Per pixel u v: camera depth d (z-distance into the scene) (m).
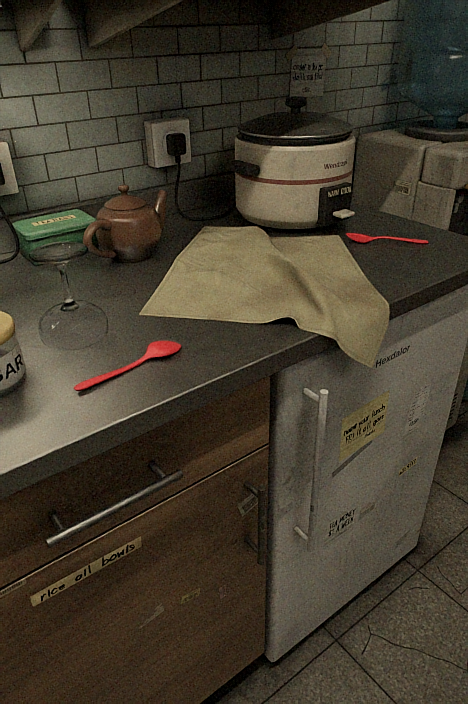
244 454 0.777
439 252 0.955
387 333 0.858
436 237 1.020
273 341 0.701
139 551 0.724
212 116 1.143
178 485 0.716
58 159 0.987
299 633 1.154
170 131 1.058
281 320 0.750
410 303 0.824
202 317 0.758
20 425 0.563
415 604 1.296
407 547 1.345
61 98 0.946
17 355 0.609
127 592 0.746
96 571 0.688
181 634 0.880
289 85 1.230
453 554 1.415
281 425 0.791
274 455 0.829
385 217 1.127
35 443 0.538
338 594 1.196
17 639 0.653
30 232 0.900
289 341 0.700
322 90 1.292
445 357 1.023
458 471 1.672
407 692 1.128
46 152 0.969
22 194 0.974
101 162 1.038
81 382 0.615
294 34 1.181
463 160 1.203
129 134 1.049
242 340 0.705
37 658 0.689
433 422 1.117
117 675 0.817
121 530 0.685
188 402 0.618
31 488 0.570
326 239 1.017
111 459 0.623
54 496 0.594
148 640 0.828
